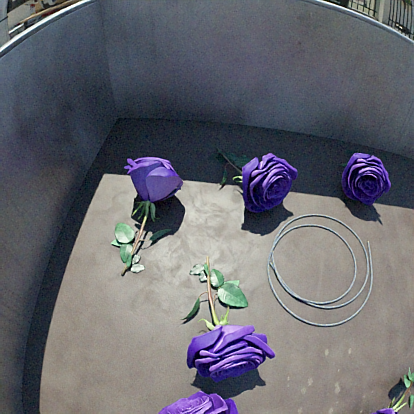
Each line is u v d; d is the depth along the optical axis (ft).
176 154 1.828
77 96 1.406
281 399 0.937
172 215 1.533
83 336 1.092
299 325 1.165
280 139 1.959
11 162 0.937
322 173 1.765
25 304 1.063
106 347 1.073
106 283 1.273
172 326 1.163
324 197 1.638
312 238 1.458
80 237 1.425
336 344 1.089
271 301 1.244
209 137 1.943
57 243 1.392
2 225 0.912
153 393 0.954
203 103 1.934
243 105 1.908
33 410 0.744
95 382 0.953
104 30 1.454
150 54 1.626
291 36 1.402
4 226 0.927
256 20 1.352
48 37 0.927
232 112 1.971
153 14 1.367
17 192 1.012
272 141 1.940
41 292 1.203
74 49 1.208
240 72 1.689
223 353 0.826
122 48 1.585
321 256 1.390
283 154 1.860
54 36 0.972
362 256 1.384
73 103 1.381
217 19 1.380
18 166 0.995
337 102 1.737
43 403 0.803
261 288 1.286
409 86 1.423
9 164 0.925
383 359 0.994
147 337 1.123
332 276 1.317
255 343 0.870
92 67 1.484
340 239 1.454
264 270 1.344
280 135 1.989
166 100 1.940
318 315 1.191
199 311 1.212
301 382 0.984
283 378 1.005
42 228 1.252
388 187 1.423
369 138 1.927
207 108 1.967
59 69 1.136
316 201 1.617
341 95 1.682
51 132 1.225
